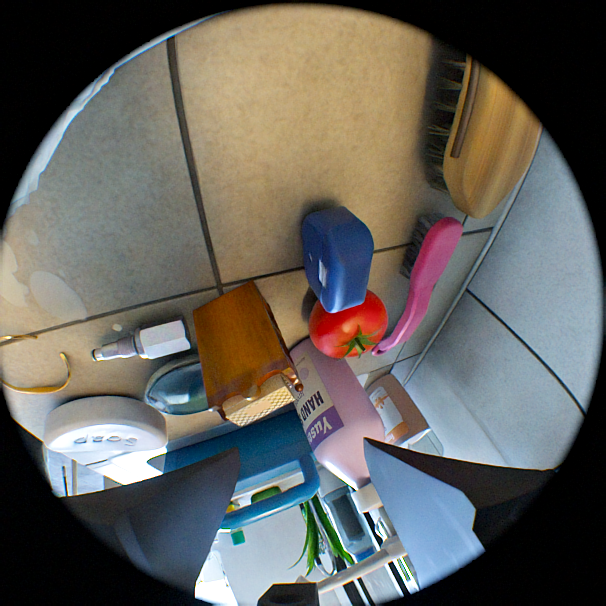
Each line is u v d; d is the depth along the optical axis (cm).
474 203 13.5
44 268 11.3
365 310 17.1
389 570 76.5
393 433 33.6
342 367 21.4
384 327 18.7
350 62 10.3
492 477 5.6
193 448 29.7
